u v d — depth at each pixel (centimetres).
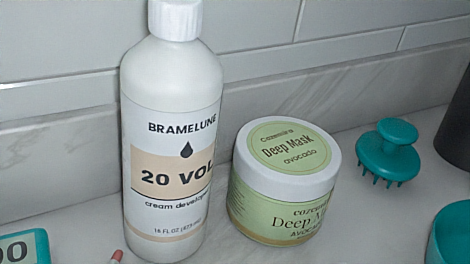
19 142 34.3
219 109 30.7
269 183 35.2
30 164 35.8
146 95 27.4
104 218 39.7
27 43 32.1
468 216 39.1
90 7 32.7
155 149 29.6
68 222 38.9
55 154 36.4
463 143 49.9
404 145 48.9
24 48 32.2
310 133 40.0
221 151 45.7
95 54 34.9
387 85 53.3
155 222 33.6
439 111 60.8
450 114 51.1
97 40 34.3
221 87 29.6
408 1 49.1
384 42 51.1
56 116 35.3
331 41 46.8
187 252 36.7
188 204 33.2
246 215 38.3
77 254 36.6
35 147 35.2
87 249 37.0
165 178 31.0
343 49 48.4
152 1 26.2
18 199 37.2
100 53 35.0
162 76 27.1
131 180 32.4
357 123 54.8
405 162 46.6
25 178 36.4
